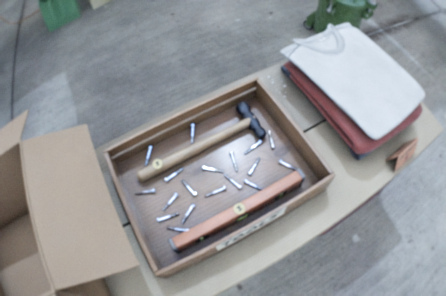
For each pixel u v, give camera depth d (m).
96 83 1.418
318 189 0.599
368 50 0.738
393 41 1.539
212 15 1.644
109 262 0.395
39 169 0.444
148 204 0.638
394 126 0.612
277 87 0.800
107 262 0.394
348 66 0.708
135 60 1.481
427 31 1.629
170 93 1.356
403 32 1.595
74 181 0.457
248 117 0.707
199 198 0.643
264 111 0.748
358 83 0.677
